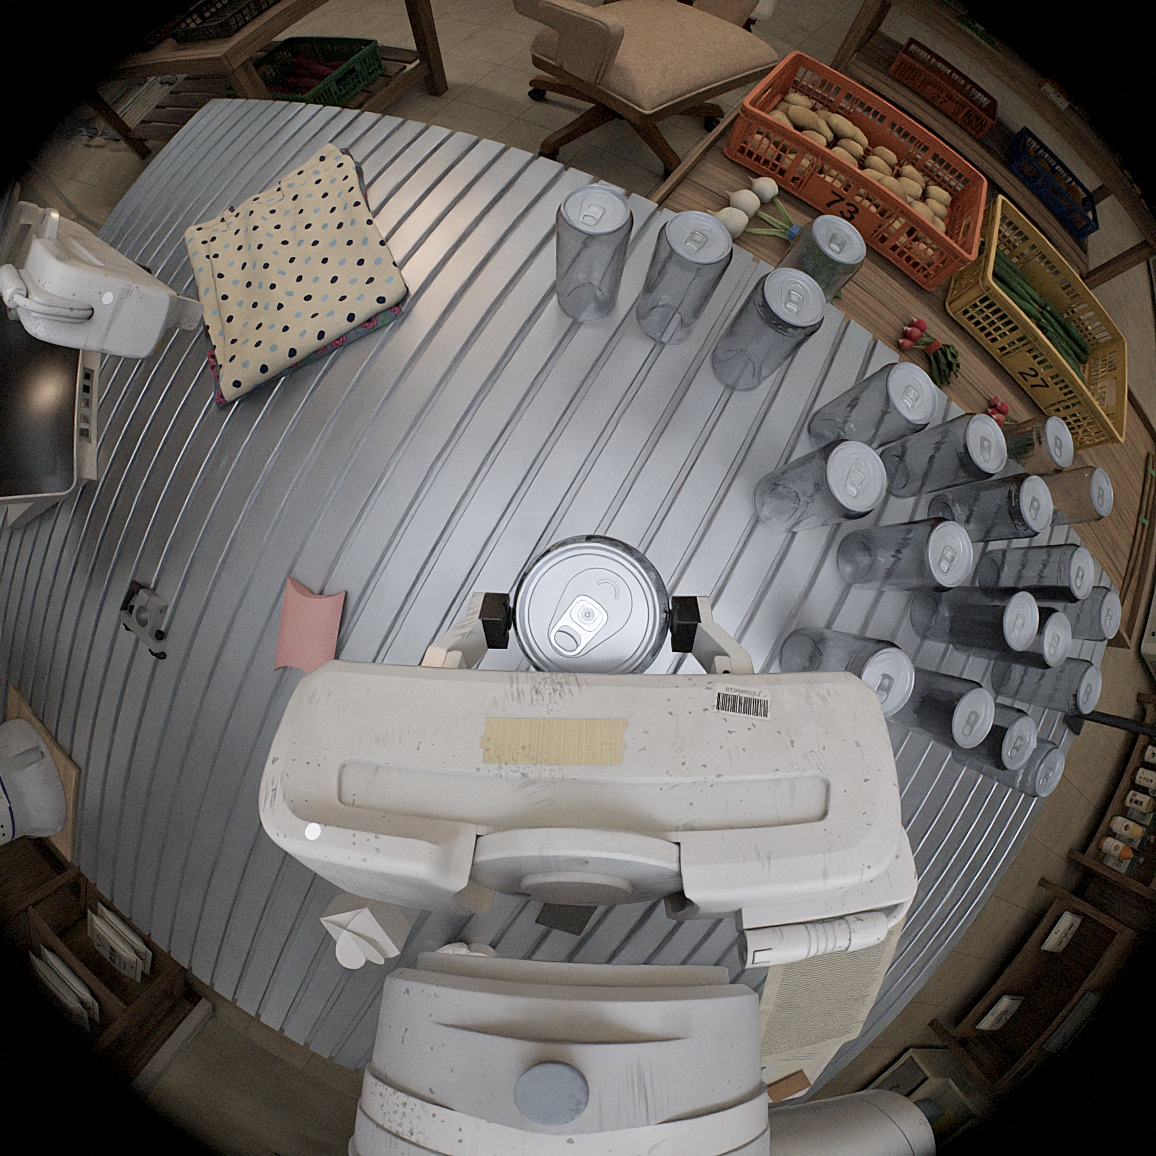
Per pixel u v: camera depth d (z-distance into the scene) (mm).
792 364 504
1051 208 1183
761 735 139
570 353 496
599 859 105
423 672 160
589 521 494
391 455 488
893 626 504
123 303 137
